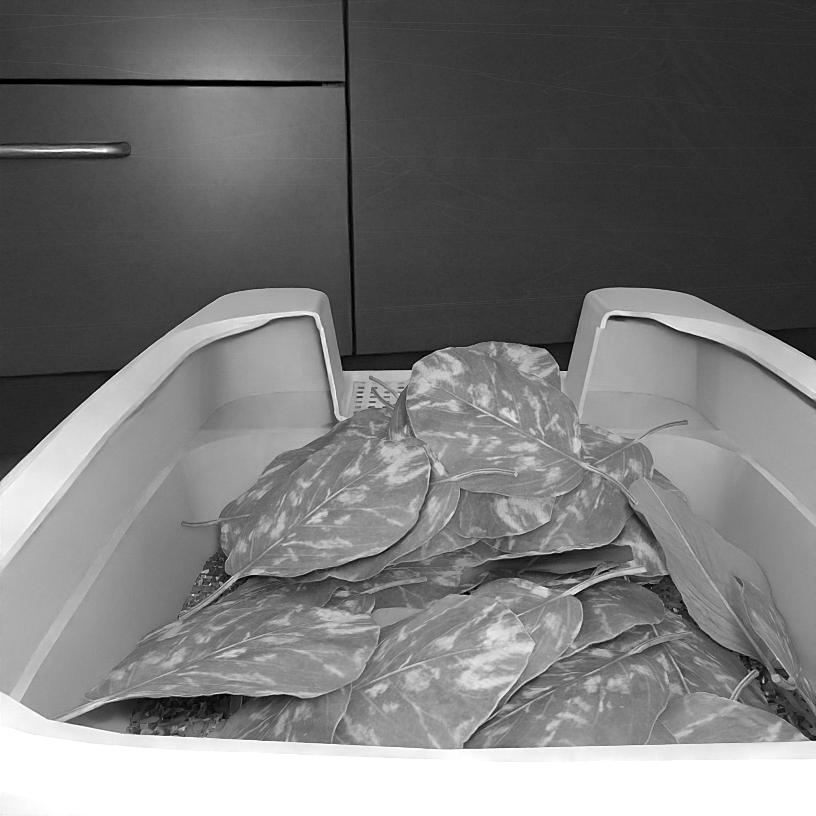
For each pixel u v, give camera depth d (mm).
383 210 663
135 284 639
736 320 479
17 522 246
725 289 757
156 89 598
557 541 442
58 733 157
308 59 614
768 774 144
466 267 695
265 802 143
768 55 693
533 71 654
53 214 610
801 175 736
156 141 609
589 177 693
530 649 277
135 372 385
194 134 613
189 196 627
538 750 157
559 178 687
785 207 743
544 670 294
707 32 675
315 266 666
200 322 477
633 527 451
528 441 431
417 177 661
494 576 467
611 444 472
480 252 693
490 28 635
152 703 387
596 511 448
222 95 609
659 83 680
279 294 556
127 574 400
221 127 616
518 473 421
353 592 407
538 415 440
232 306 519
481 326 715
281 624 333
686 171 711
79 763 148
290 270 662
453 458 428
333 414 633
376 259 675
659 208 716
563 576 476
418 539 393
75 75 583
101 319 642
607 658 327
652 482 478
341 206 655
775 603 437
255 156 628
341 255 668
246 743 158
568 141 679
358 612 379
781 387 443
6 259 612
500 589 347
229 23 594
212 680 287
